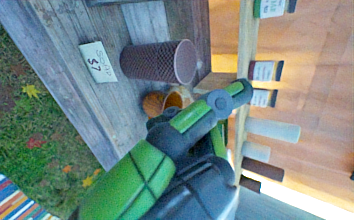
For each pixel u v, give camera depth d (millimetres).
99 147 900
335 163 770
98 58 264
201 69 671
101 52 255
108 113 330
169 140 66
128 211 51
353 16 494
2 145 717
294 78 668
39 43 604
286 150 887
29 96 763
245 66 489
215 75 710
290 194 1105
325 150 758
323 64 598
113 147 362
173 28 464
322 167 823
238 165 769
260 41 661
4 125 709
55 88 673
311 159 826
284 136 610
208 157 73
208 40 679
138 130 415
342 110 633
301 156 850
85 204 56
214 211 56
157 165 60
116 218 50
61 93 695
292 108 749
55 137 888
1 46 661
